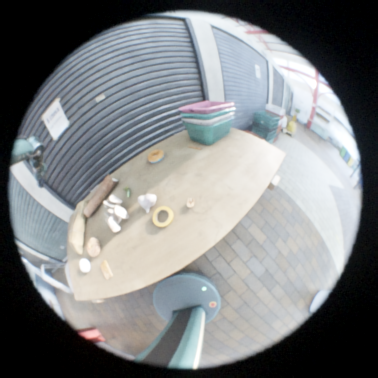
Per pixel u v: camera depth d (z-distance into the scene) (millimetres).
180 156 505
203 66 492
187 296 449
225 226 268
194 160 463
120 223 341
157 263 238
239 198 307
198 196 346
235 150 456
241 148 459
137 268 232
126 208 380
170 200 360
